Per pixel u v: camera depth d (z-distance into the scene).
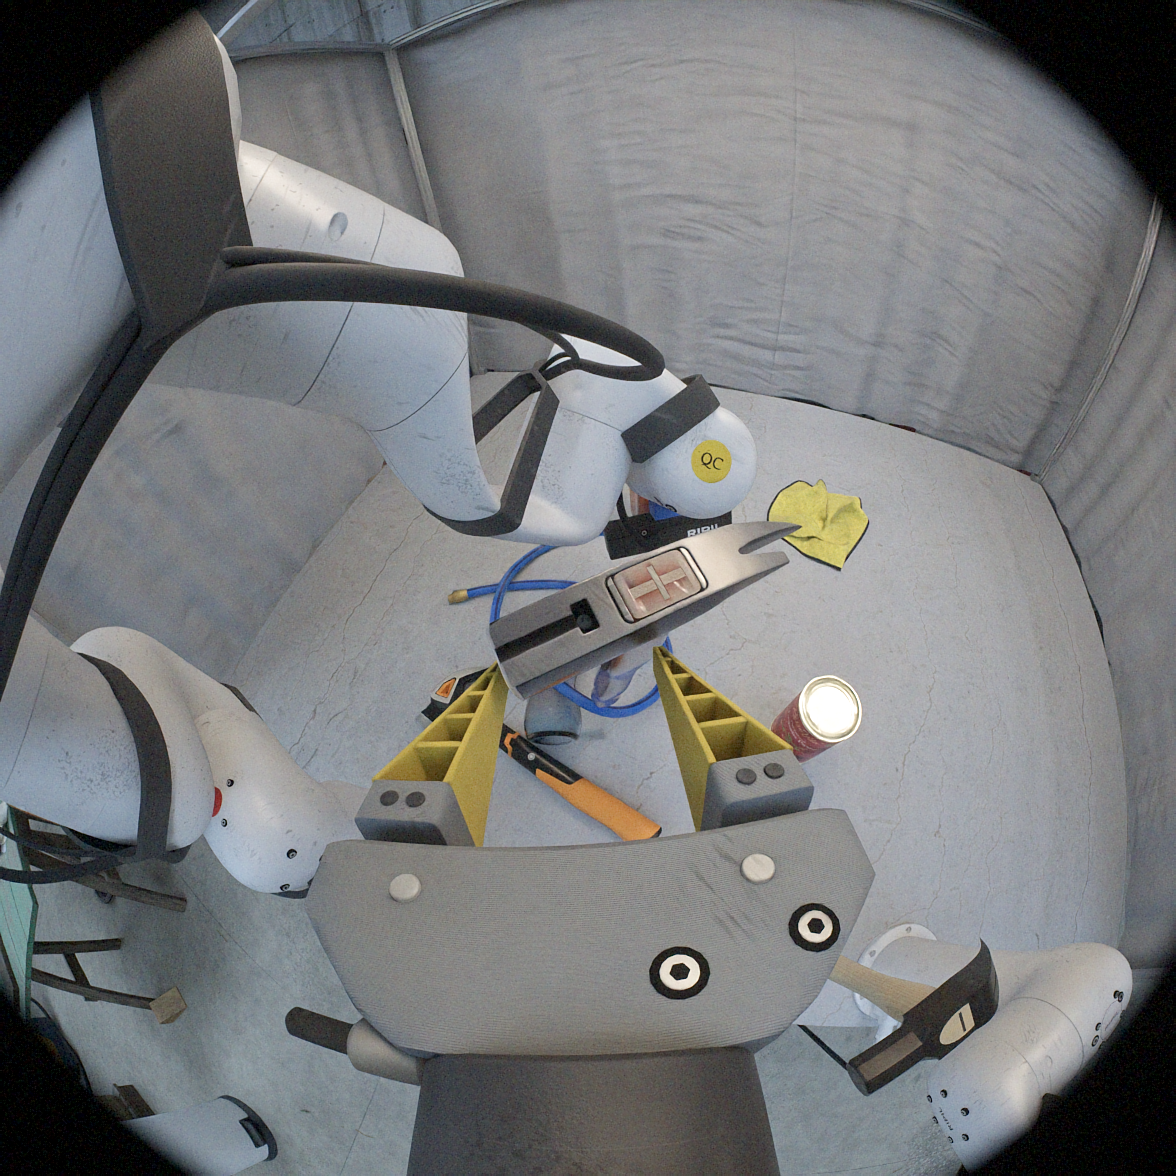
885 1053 0.072
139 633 0.178
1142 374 0.232
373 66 0.340
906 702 0.451
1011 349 0.495
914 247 0.464
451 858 0.062
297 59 0.213
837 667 0.499
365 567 0.713
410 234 0.095
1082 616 0.438
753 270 0.660
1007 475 0.668
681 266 0.708
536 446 0.201
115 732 0.103
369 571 0.705
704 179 0.536
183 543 0.492
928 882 0.314
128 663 0.145
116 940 0.652
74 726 0.082
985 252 0.377
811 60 0.242
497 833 0.438
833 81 0.263
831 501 0.629
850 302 0.626
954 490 0.656
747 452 0.230
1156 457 0.243
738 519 0.668
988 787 0.353
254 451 0.588
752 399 0.882
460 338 0.124
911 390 0.711
